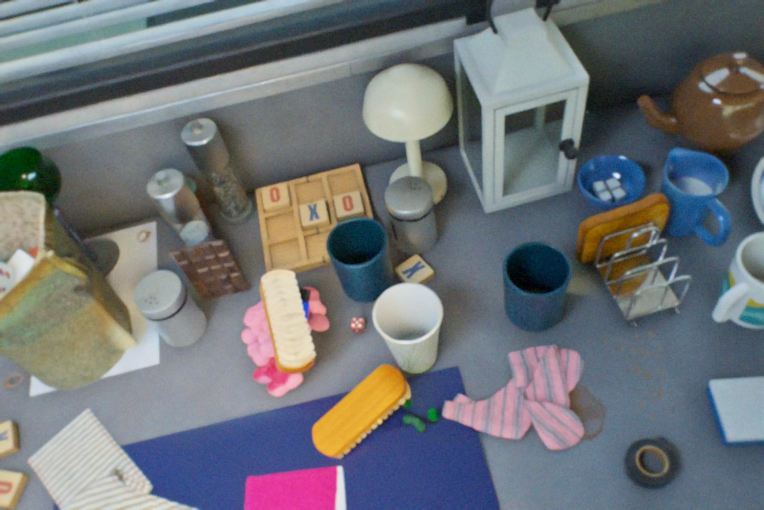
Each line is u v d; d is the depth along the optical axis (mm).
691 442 754
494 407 800
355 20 860
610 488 739
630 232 844
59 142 912
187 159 985
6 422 868
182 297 851
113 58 884
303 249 960
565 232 936
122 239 1039
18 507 818
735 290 762
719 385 760
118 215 1052
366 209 985
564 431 772
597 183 953
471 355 850
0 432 861
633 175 942
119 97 881
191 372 891
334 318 908
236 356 896
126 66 870
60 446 852
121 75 861
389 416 816
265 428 829
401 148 1052
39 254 741
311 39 865
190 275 899
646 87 1046
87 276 774
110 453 834
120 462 825
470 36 873
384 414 783
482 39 836
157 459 825
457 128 1040
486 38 829
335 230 862
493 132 840
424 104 830
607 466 752
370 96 853
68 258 771
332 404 835
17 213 831
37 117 882
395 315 830
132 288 983
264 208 1005
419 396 825
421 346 771
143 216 1064
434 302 789
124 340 900
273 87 906
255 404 853
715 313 788
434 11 866
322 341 891
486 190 929
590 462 757
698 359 807
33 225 849
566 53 830
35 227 852
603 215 808
